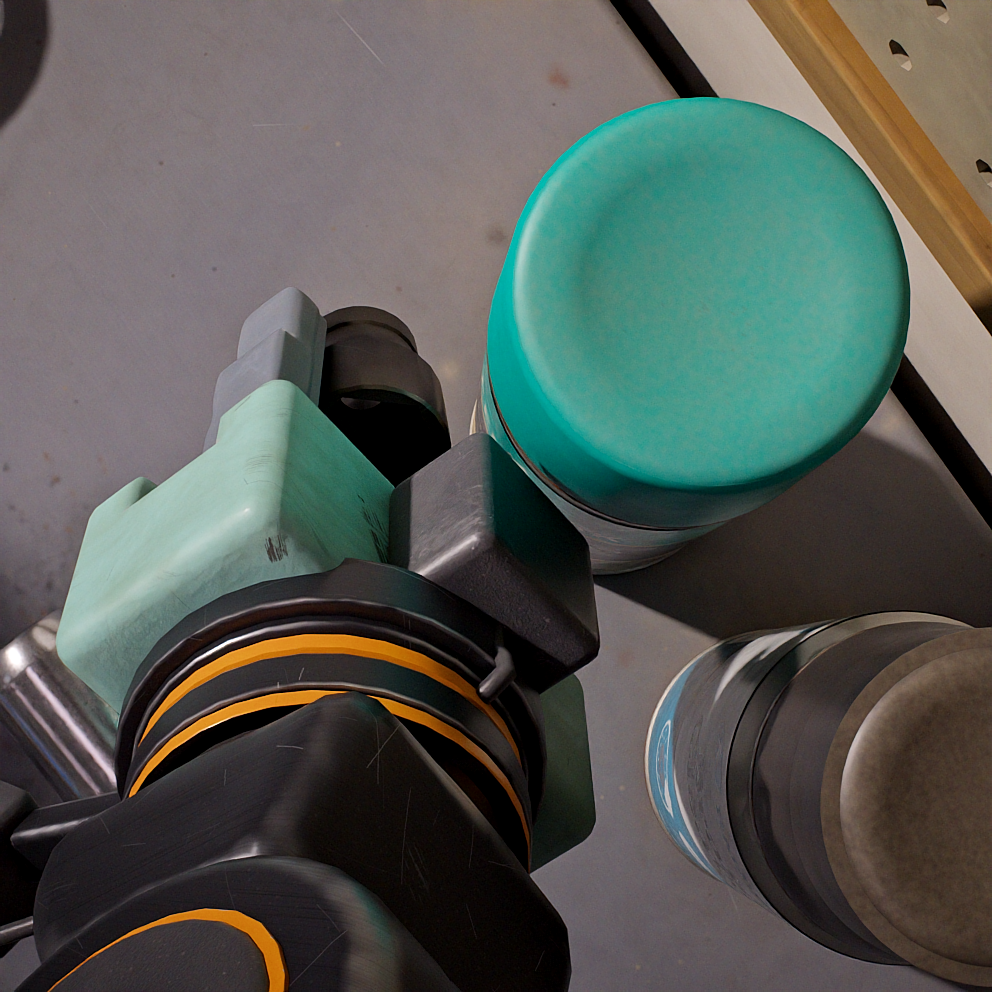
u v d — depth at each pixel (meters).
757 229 0.317
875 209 0.317
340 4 0.524
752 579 0.513
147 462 0.511
